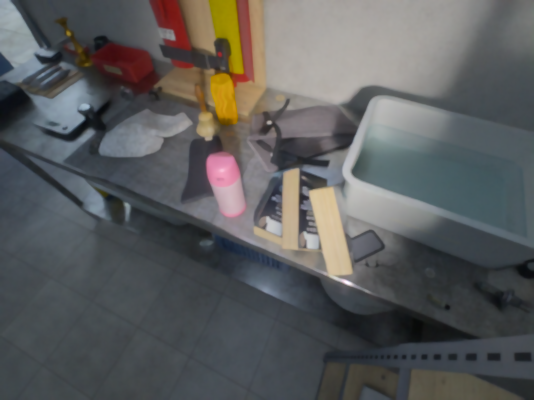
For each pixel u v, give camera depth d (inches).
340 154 30.31
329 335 51.00
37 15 46.34
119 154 30.25
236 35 28.60
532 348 9.26
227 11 26.66
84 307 54.88
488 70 25.40
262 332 51.55
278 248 24.04
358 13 26.10
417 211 20.11
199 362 48.98
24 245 63.10
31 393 46.91
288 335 51.16
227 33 28.63
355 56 29.50
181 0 31.16
